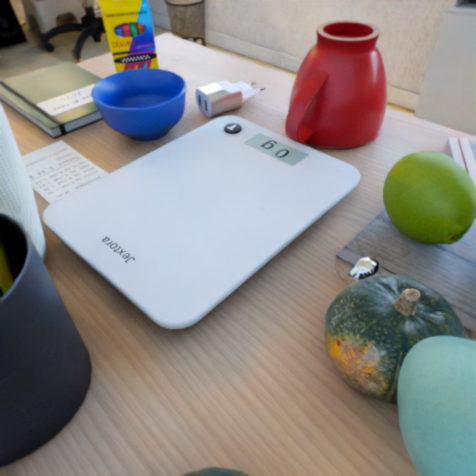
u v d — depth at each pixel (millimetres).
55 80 515
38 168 396
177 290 266
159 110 393
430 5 1865
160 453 213
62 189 372
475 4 1431
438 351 171
